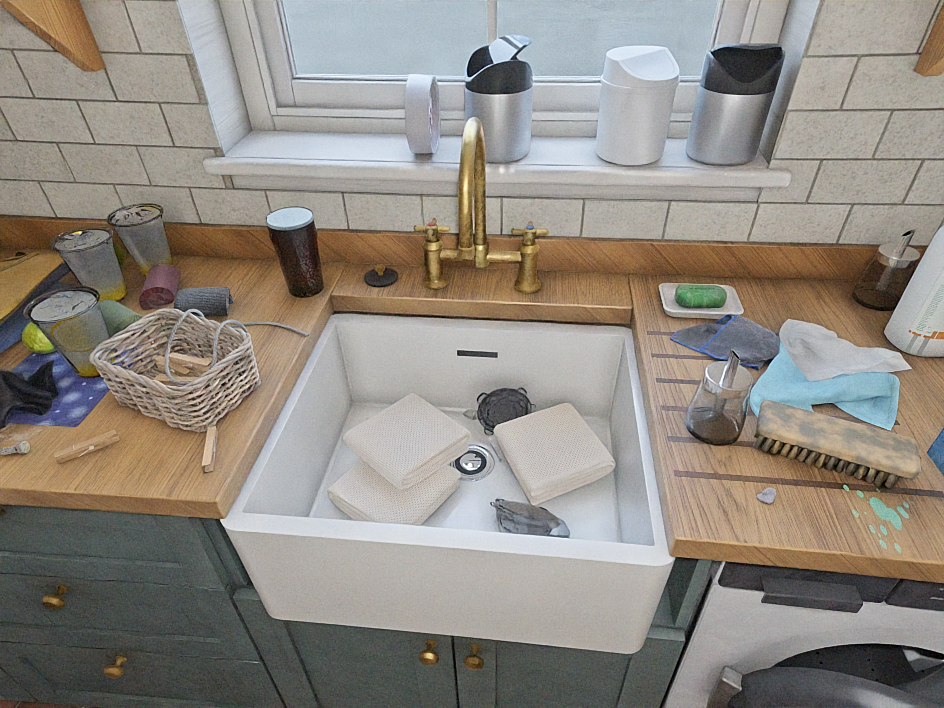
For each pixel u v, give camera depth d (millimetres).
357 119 1216
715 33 1079
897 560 694
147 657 1159
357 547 783
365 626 922
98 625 1111
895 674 1209
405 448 1048
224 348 1021
